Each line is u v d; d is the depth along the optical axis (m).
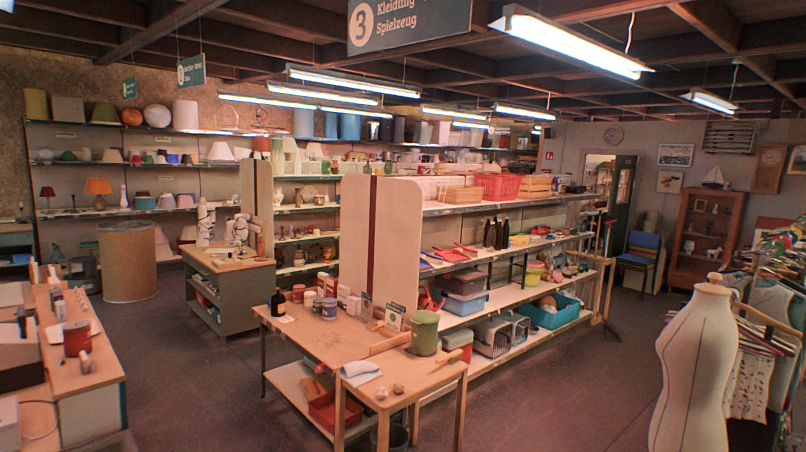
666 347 1.513
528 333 4.293
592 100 6.881
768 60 4.252
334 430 2.557
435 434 3.026
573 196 4.450
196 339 4.253
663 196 6.743
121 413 1.602
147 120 6.038
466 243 3.916
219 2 2.745
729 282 2.192
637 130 6.932
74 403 1.496
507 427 3.146
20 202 5.359
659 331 5.049
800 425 3.413
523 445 2.966
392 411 2.129
